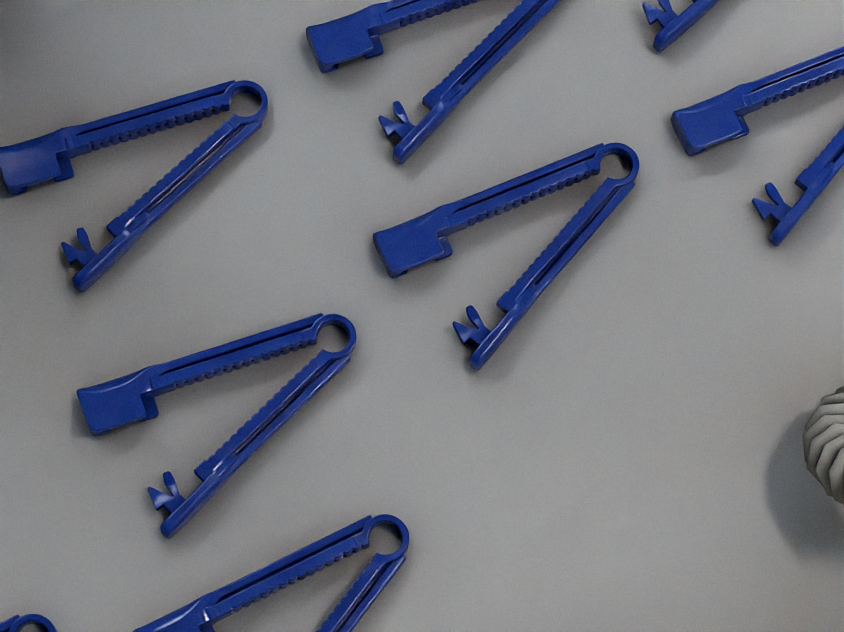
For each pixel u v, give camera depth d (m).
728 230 0.548
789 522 0.530
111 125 0.549
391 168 0.551
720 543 0.529
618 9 0.562
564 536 0.529
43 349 0.539
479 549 0.528
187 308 0.542
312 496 0.531
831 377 0.539
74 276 0.536
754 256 0.547
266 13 0.561
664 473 0.533
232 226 0.547
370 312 0.542
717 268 0.546
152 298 0.542
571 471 0.533
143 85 0.556
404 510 0.530
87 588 0.524
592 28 0.561
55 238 0.546
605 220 0.548
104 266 0.538
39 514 0.529
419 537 0.528
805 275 0.546
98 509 0.529
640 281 0.545
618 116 0.555
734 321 0.543
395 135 0.553
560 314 0.542
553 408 0.537
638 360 0.540
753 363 0.540
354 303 0.542
